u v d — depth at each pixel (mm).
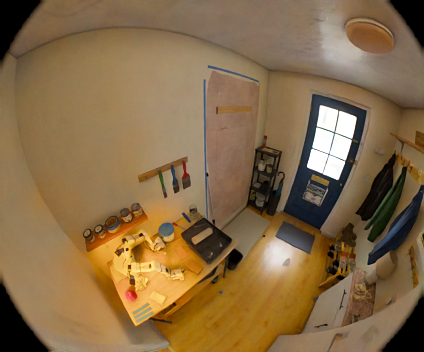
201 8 356
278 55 917
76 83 342
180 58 716
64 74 264
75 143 451
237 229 2043
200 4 321
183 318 908
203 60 844
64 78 274
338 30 239
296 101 1514
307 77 1261
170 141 926
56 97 280
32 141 225
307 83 1299
